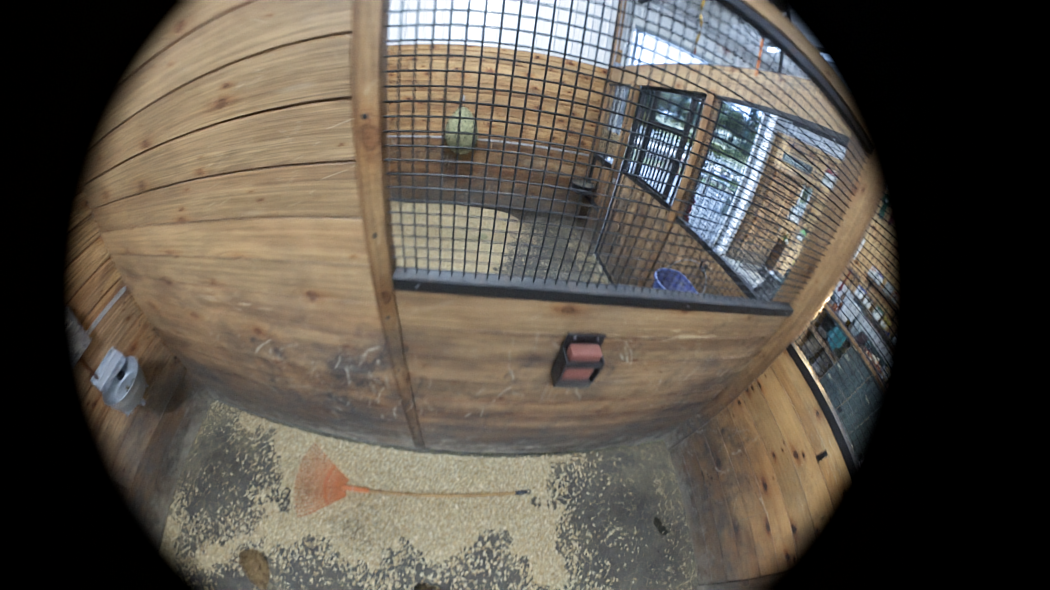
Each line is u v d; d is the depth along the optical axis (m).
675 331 0.878
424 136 3.431
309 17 0.321
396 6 2.261
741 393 1.101
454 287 0.748
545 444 1.533
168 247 0.645
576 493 1.419
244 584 0.631
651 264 2.170
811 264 0.674
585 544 1.155
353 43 0.370
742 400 1.082
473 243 3.570
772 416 0.846
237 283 0.756
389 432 1.448
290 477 1.271
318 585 0.807
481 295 0.765
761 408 0.933
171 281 0.754
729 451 1.067
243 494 1.077
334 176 0.554
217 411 1.444
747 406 1.034
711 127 1.371
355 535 1.102
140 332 0.876
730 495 0.932
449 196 4.007
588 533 1.208
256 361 1.064
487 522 1.271
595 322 0.841
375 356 0.966
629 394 1.158
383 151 0.539
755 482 0.804
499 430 1.371
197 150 0.458
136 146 0.384
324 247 0.674
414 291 0.768
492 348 0.919
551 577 1.005
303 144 0.500
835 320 1.707
